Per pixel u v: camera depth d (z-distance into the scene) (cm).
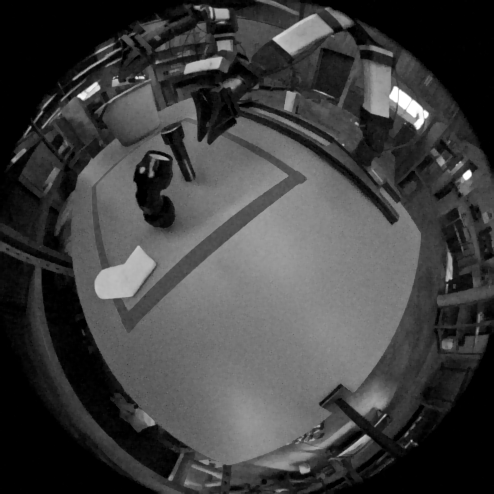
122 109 20.5
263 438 12.6
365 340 19.2
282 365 18.7
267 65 11.1
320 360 18.7
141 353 18.1
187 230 25.2
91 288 20.8
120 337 18.5
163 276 22.6
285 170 30.1
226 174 29.3
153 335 19.5
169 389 16.2
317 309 21.5
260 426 14.1
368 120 15.4
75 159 54.5
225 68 9.7
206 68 9.2
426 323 76.0
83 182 33.1
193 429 12.9
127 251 23.8
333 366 18.1
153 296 21.5
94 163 37.1
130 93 17.0
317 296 22.1
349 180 30.6
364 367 17.3
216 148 32.6
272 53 8.3
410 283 22.3
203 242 24.5
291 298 22.1
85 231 25.3
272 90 250.6
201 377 17.7
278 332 20.5
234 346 19.7
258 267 23.5
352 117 94.8
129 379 15.6
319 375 17.7
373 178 25.8
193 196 27.5
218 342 19.8
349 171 29.0
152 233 25.0
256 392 17.0
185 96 168.8
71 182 56.1
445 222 122.6
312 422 13.7
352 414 9.0
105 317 19.3
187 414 14.4
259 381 17.8
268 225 25.7
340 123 89.8
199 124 21.3
